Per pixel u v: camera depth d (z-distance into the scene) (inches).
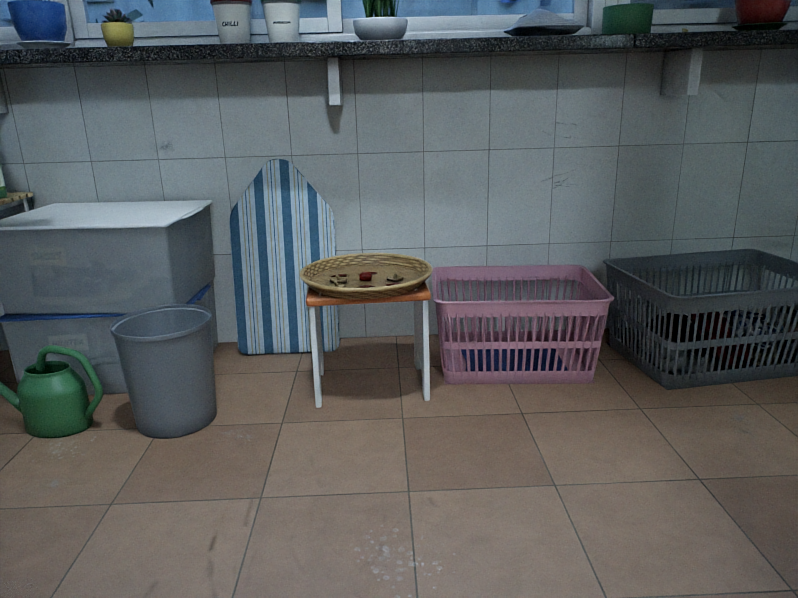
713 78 72.32
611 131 73.84
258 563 42.30
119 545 44.37
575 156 74.63
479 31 70.68
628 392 64.59
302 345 76.23
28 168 72.93
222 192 74.58
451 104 72.25
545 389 65.72
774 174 76.14
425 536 44.44
